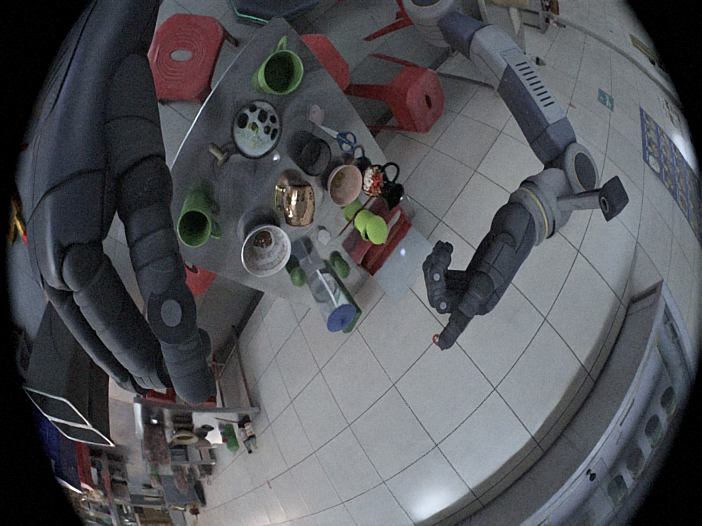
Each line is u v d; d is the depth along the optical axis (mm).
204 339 85
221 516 1141
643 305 185
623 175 339
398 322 886
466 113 975
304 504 802
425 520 507
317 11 710
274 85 368
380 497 647
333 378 978
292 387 1103
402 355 832
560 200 131
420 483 596
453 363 708
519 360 566
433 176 992
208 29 313
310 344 1121
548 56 661
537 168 677
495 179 797
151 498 1819
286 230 618
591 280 444
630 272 300
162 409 619
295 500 838
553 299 541
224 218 476
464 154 922
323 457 859
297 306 1263
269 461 1030
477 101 950
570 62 535
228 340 1656
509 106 182
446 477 555
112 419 894
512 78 146
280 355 1231
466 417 610
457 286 218
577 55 478
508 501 334
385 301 951
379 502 638
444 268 184
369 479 707
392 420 760
